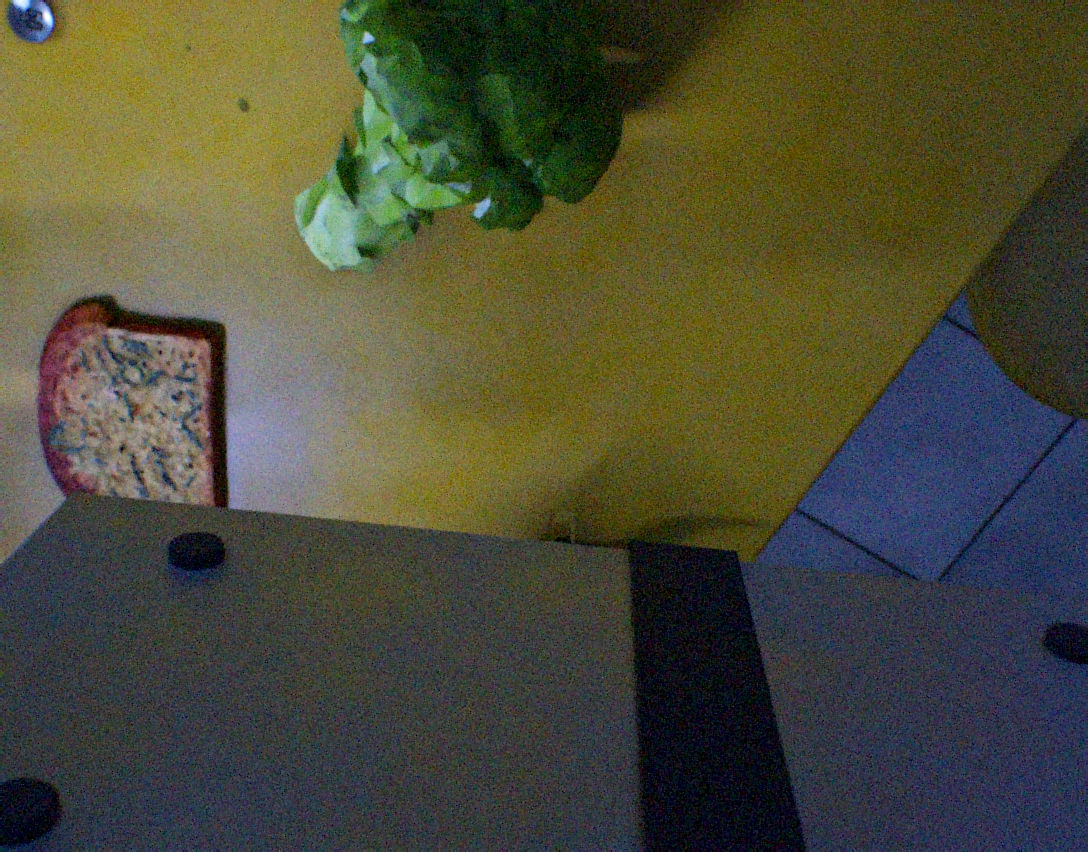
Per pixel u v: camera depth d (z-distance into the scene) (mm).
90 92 590
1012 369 928
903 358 618
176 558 123
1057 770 104
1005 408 1407
